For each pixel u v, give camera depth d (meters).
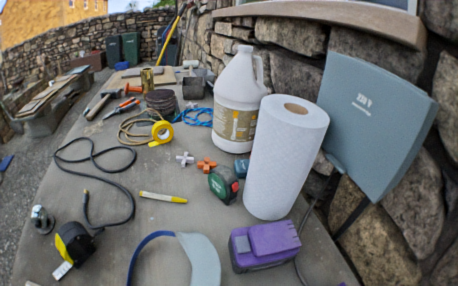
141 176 0.454
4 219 0.729
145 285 0.237
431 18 0.111
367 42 0.270
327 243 0.317
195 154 0.545
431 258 0.133
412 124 0.140
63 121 2.159
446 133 0.135
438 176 0.155
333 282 0.241
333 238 0.379
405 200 0.213
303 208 0.400
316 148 0.276
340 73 0.251
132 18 4.604
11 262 0.501
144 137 0.597
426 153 0.189
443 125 0.140
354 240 0.338
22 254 0.184
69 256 0.207
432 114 0.134
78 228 0.242
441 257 0.107
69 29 3.914
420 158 0.189
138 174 0.458
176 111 0.759
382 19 0.193
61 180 0.392
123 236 0.310
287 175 0.297
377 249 0.262
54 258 0.219
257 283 0.259
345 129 0.259
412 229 0.186
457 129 0.111
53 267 0.202
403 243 0.213
